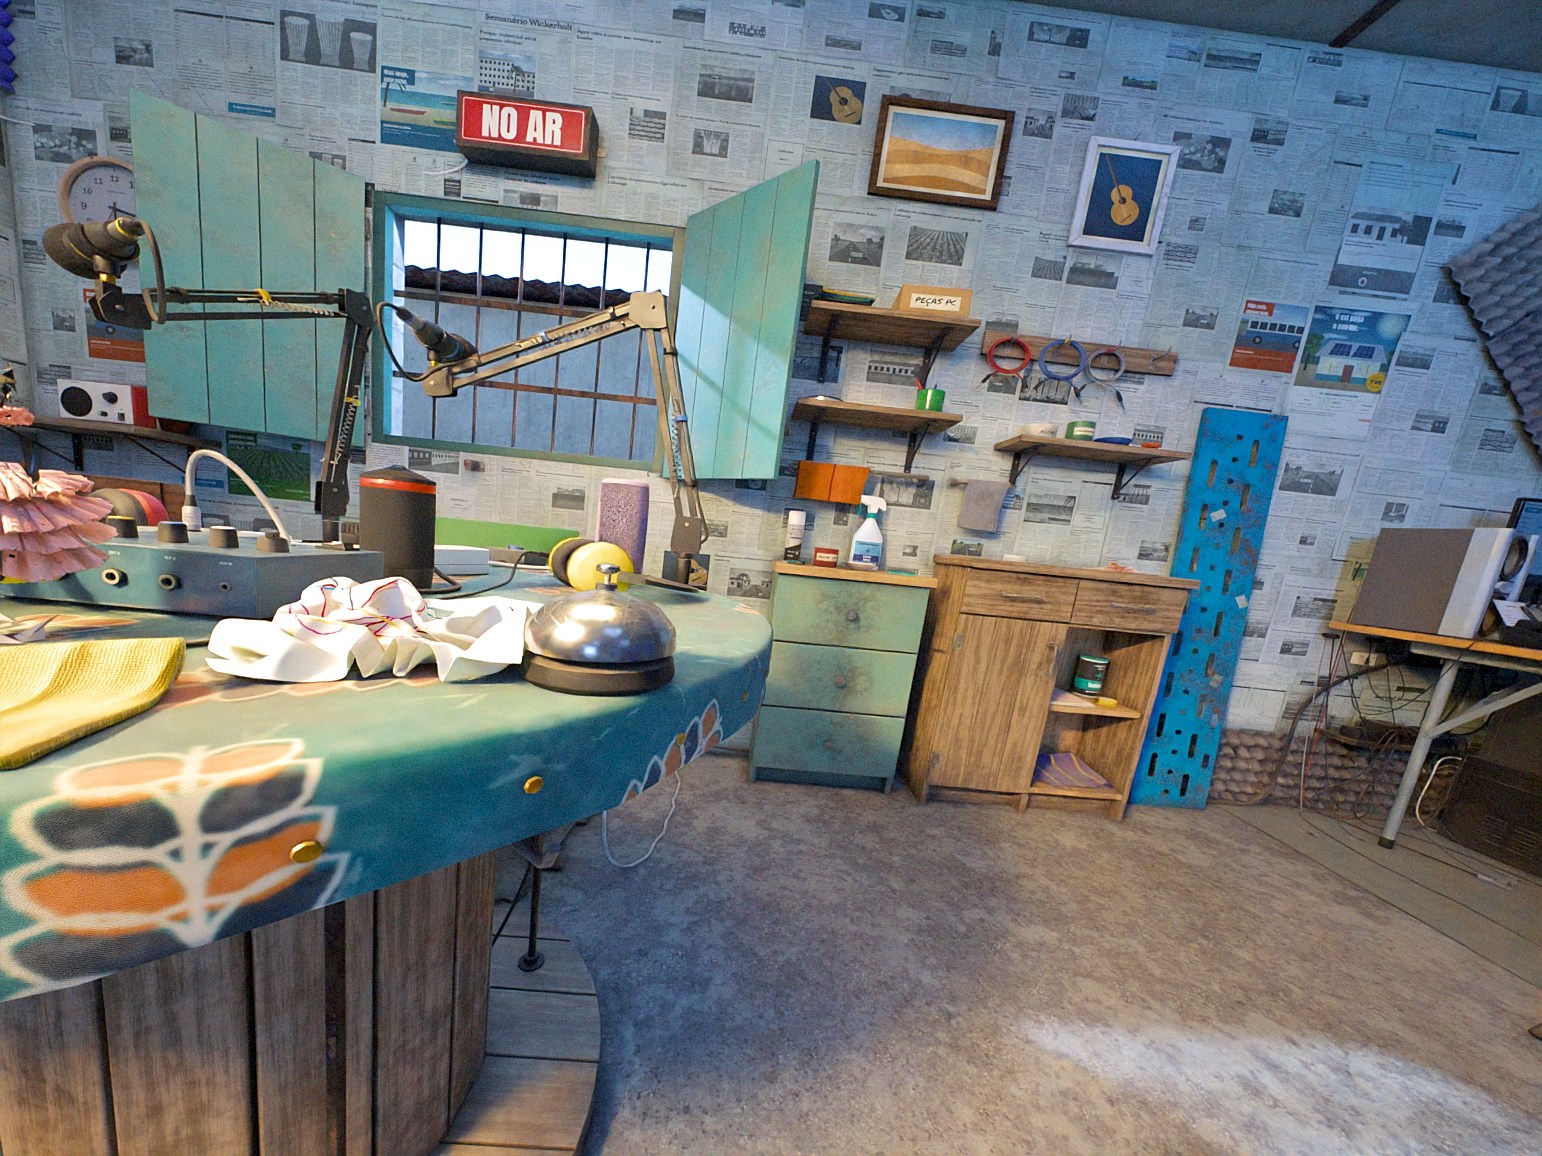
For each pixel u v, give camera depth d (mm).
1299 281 1611
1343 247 1596
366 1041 489
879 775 1631
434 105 1495
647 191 1540
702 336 1520
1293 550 1756
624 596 293
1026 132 1530
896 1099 737
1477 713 1464
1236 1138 731
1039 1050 834
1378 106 1533
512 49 1473
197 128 1317
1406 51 1503
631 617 276
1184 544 1692
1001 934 1087
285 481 1666
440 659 265
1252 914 1238
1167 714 1744
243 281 1416
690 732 325
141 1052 397
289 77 1476
